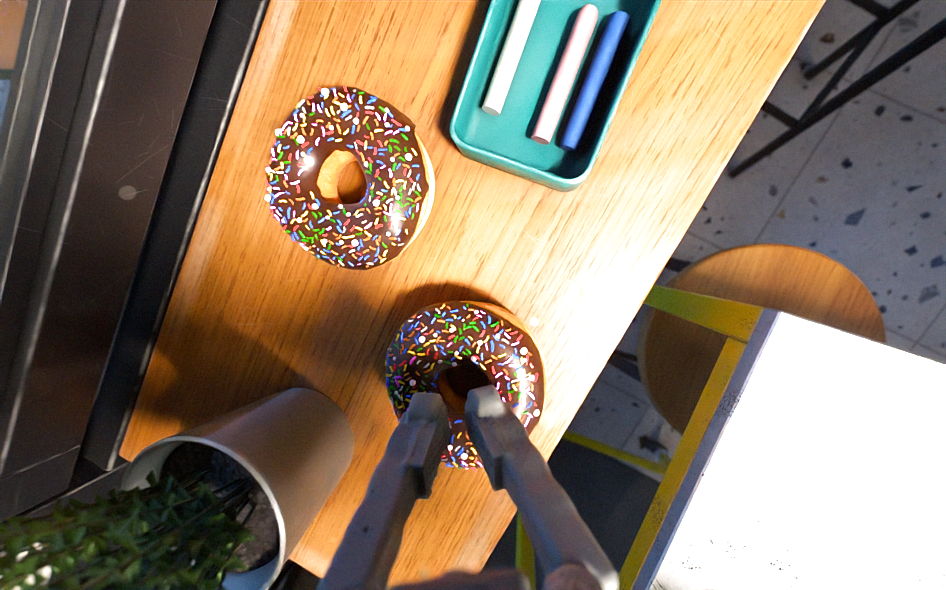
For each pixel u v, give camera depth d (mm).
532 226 227
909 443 215
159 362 283
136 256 240
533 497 129
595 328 230
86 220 204
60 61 172
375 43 228
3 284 192
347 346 257
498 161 200
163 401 287
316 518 280
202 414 283
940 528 218
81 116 185
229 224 259
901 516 220
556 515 122
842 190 1103
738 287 499
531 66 213
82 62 179
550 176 194
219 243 262
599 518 1347
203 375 278
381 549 117
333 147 200
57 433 249
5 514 243
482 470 254
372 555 114
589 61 208
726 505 235
